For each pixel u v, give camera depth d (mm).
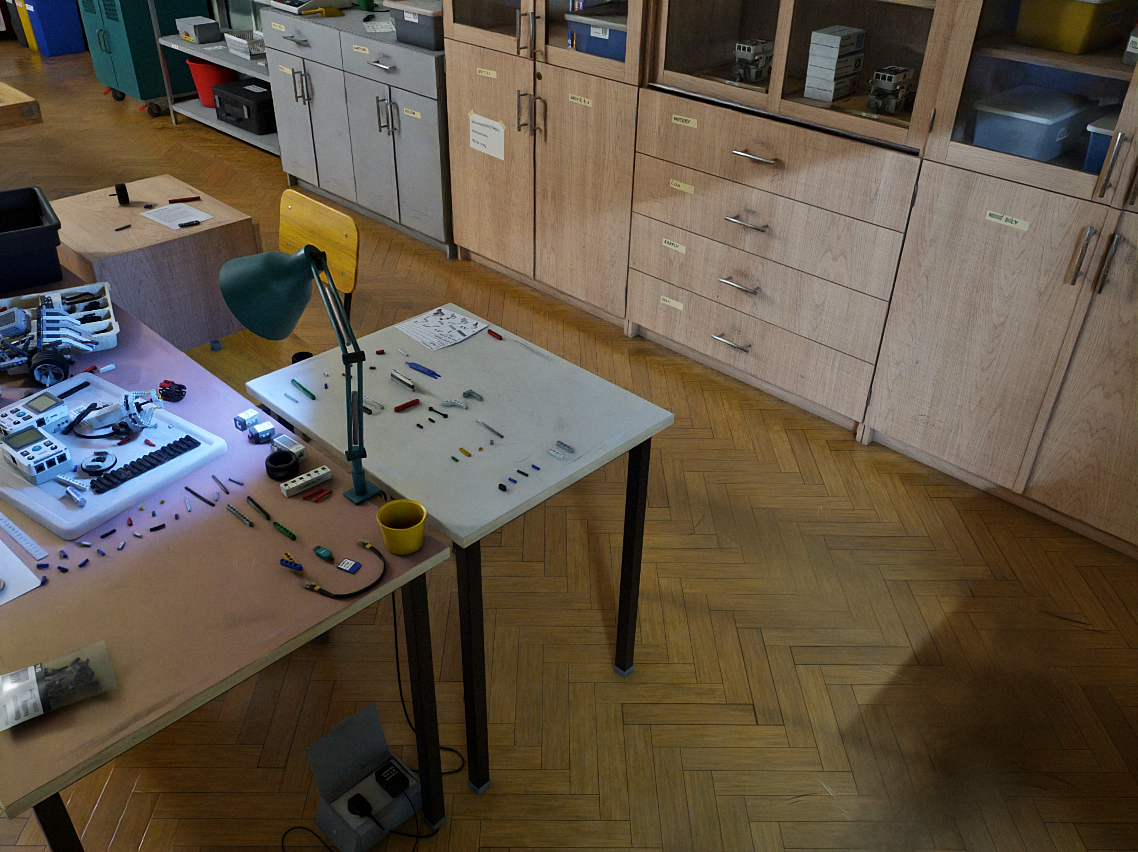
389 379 1970
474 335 2136
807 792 2004
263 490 1652
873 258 2789
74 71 6899
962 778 2039
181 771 2020
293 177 4986
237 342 2650
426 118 3951
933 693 2232
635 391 3337
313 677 2239
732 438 3103
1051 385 2553
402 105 4031
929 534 2715
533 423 1842
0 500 1617
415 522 1554
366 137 4305
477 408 1884
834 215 2825
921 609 2463
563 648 2329
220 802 1960
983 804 1987
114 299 2511
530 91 3501
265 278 1537
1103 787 2026
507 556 2606
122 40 5696
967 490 2891
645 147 3231
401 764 1976
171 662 1325
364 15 4416
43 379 1913
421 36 3857
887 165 2649
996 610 2464
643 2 3018
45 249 2270
